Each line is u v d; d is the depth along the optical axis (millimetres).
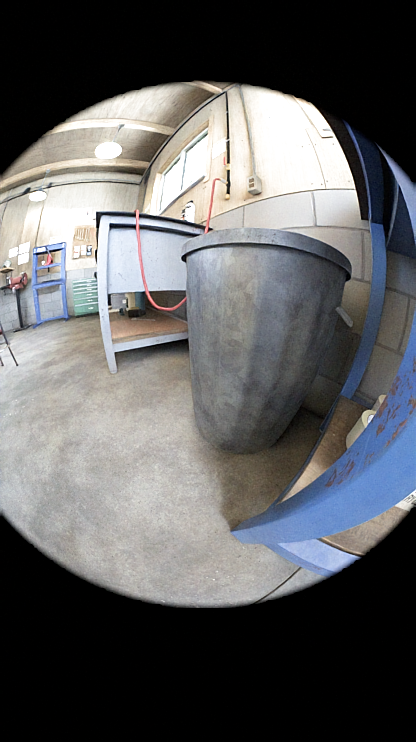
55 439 332
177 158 1065
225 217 752
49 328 1672
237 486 312
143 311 1355
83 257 2264
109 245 612
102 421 486
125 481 292
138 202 2311
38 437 298
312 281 199
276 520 76
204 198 838
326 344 281
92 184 1557
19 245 1139
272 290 220
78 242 2059
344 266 179
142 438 454
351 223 274
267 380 283
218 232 210
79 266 2300
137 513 209
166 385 764
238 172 547
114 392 663
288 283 207
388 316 267
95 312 2535
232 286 245
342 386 414
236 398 325
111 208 2147
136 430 482
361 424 190
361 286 334
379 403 225
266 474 340
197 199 898
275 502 165
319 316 226
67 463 272
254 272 218
